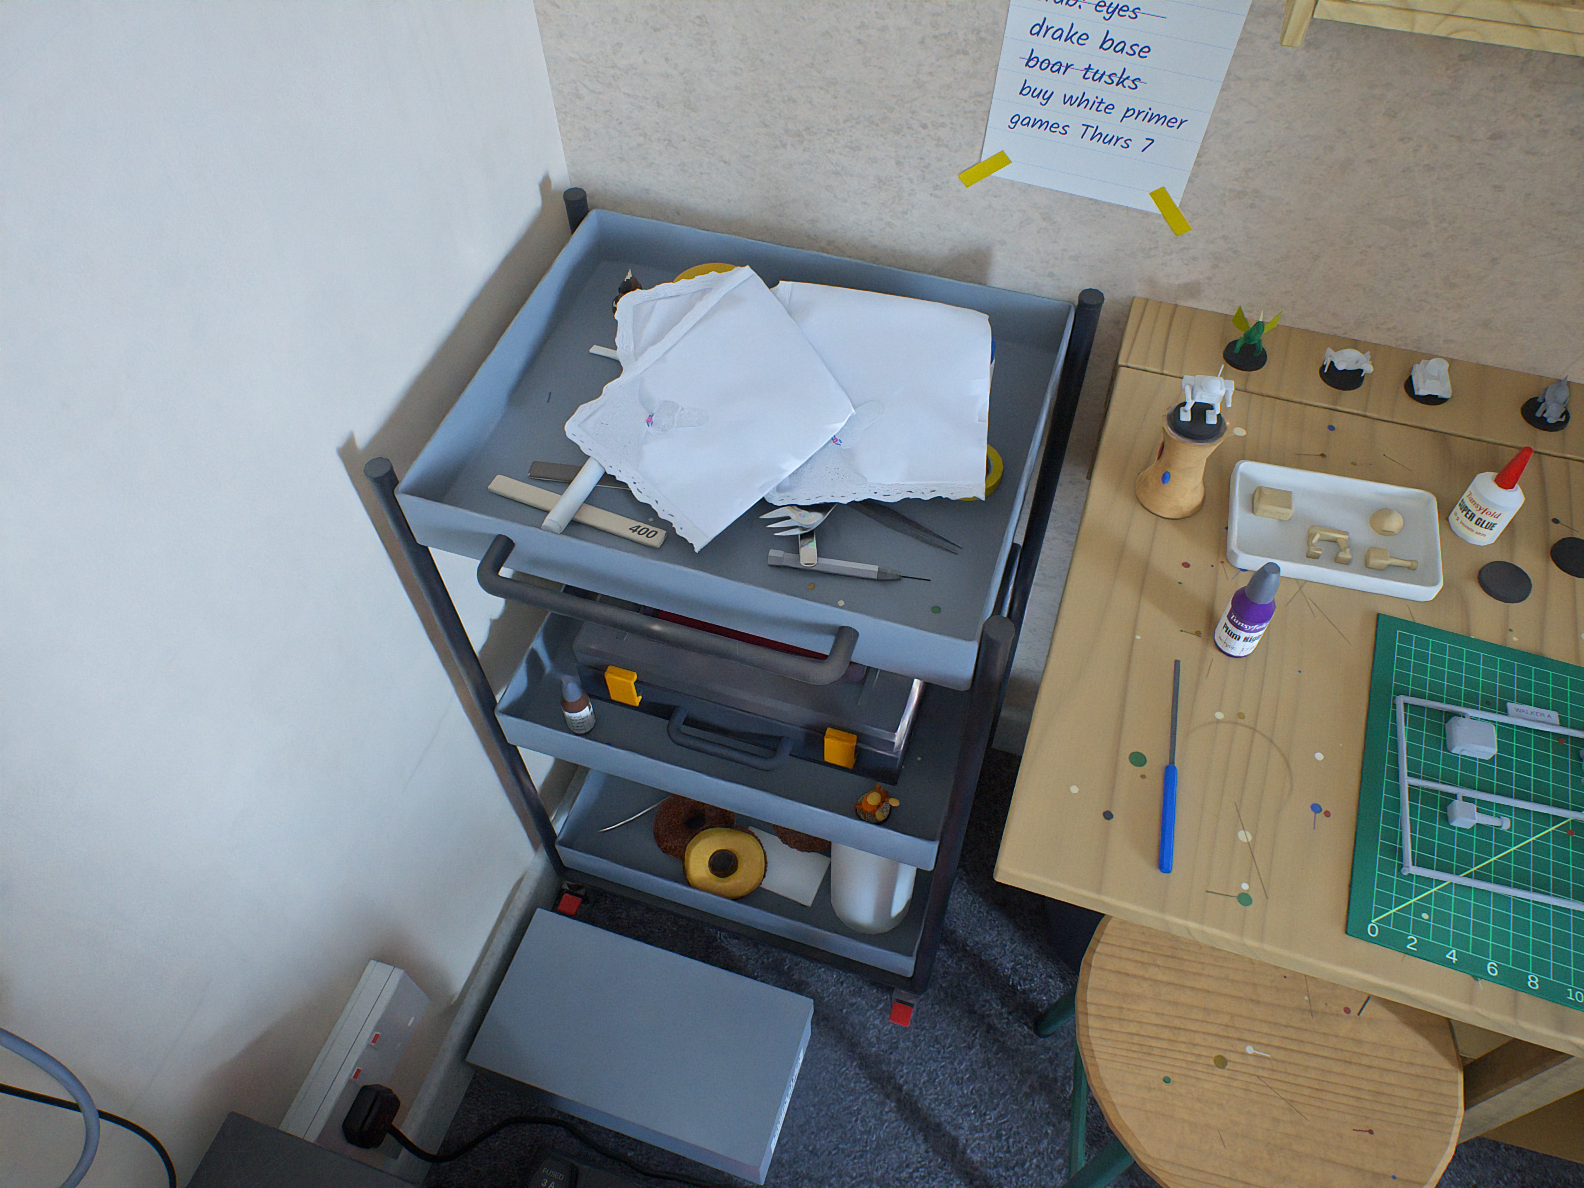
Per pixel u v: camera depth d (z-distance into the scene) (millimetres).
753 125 910
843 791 1022
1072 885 637
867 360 842
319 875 906
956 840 917
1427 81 727
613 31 884
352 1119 973
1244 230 846
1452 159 759
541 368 918
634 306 890
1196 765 678
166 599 672
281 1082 929
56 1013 670
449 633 918
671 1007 1210
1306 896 631
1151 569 762
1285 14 677
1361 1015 871
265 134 655
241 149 641
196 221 623
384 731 946
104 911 687
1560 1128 1234
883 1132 1247
